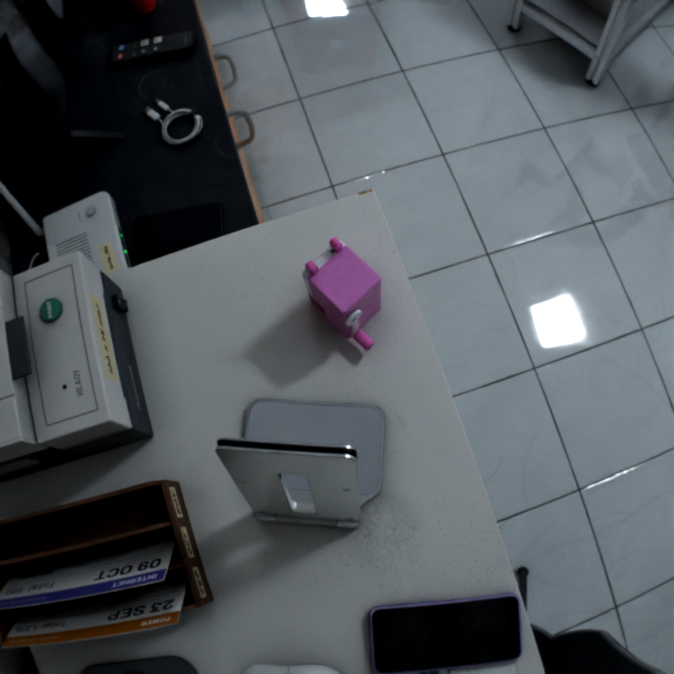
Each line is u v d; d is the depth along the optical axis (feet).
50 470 2.151
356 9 5.704
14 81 2.378
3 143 3.466
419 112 5.309
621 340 4.650
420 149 5.202
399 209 5.055
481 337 4.725
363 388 2.173
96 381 1.817
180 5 3.578
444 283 4.859
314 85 5.453
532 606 4.151
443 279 4.869
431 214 5.027
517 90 5.334
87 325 1.869
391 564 2.004
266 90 5.469
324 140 5.278
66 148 2.975
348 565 2.011
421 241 4.967
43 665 1.940
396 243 4.974
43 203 3.222
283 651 1.939
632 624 4.038
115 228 3.021
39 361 1.846
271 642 1.950
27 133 2.560
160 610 1.781
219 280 2.314
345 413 2.122
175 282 2.323
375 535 2.034
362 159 5.204
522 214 4.986
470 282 4.850
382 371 2.186
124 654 1.952
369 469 2.066
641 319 4.686
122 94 3.394
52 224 3.052
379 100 5.367
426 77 5.416
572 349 4.656
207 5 5.853
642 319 4.686
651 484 4.329
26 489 2.134
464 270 4.880
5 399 1.729
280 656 1.934
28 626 1.803
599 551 4.224
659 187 4.998
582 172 5.069
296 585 2.001
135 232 3.087
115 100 3.385
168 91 3.372
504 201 5.027
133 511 2.077
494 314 4.768
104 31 3.568
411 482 2.076
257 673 1.839
